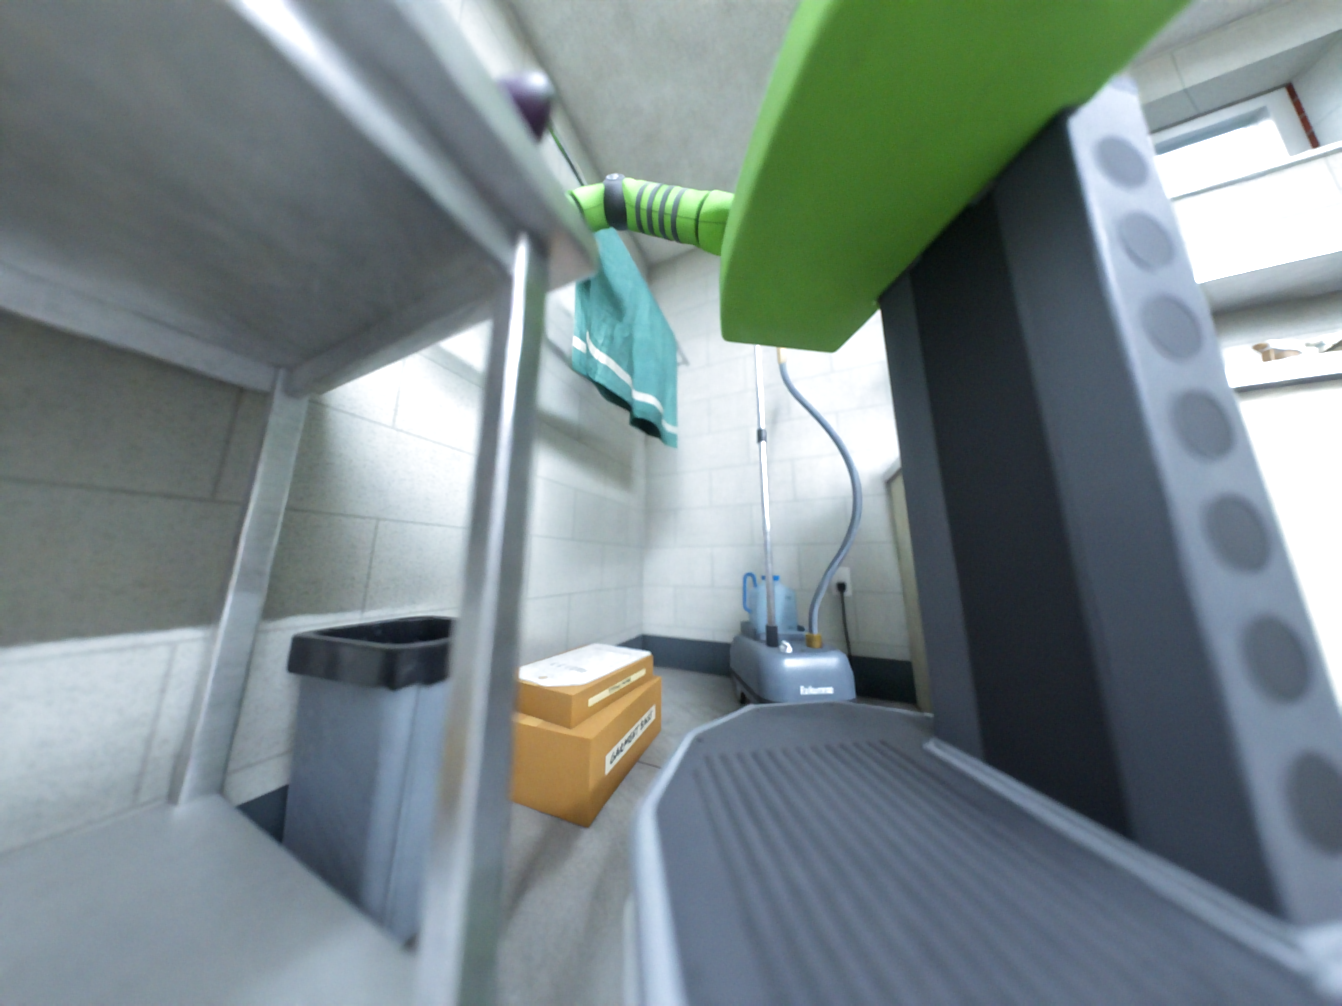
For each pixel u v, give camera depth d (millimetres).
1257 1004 183
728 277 508
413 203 267
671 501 1718
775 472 1519
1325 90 1062
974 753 384
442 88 202
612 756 711
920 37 276
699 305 1849
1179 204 1106
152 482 430
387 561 666
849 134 338
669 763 407
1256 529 259
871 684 1238
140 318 388
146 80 199
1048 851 280
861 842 289
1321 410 580
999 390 369
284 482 481
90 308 361
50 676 365
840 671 905
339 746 452
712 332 1784
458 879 198
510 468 252
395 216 277
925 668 1060
